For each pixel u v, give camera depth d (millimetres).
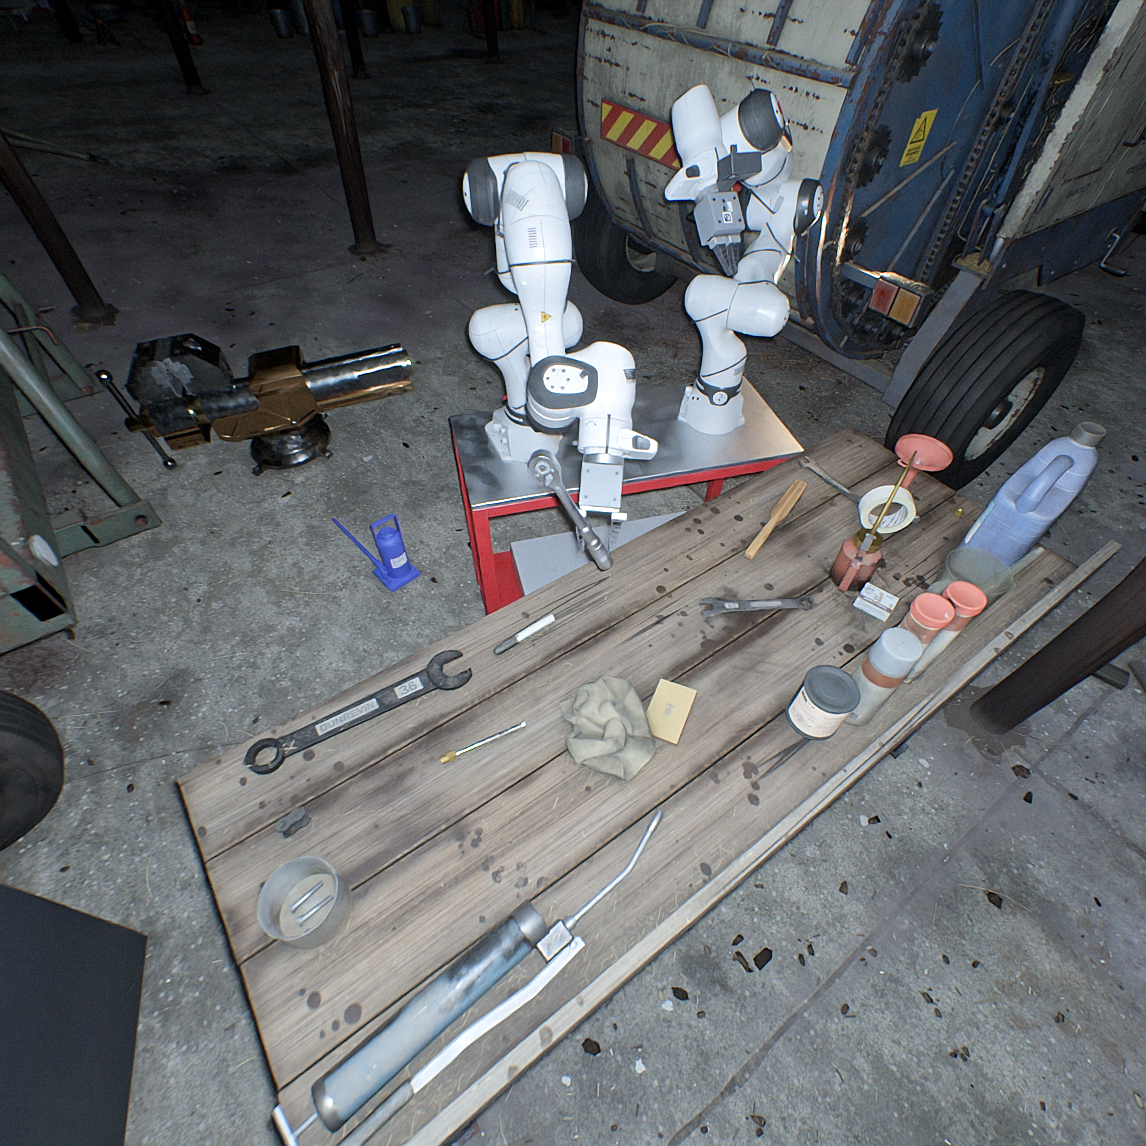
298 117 6284
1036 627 2322
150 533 2511
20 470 1454
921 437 1421
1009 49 1948
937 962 1607
